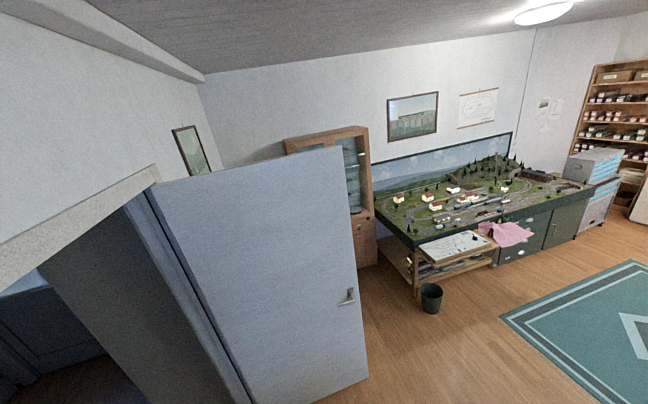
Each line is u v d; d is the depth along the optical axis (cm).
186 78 183.6
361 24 145.4
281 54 193.0
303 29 135.6
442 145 323.8
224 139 250.7
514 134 348.9
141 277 130.5
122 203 78.1
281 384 170.4
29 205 50.7
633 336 197.8
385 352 217.6
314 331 160.2
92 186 69.4
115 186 76.8
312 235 131.5
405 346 219.8
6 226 45.6
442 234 233.2
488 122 327.6
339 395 192.2
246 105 244.0
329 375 183.1
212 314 136.7
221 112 240.6
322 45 185.7
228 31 117.7
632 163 349.1
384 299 272.1
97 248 118.9
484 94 310.4
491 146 345.6
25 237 47.0
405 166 320.5
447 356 206.4
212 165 215.1
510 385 180.8
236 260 123.4
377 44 220.9
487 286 266.5
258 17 106.3
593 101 349.1
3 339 228.4
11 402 229.2
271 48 167.5
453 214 260.0
